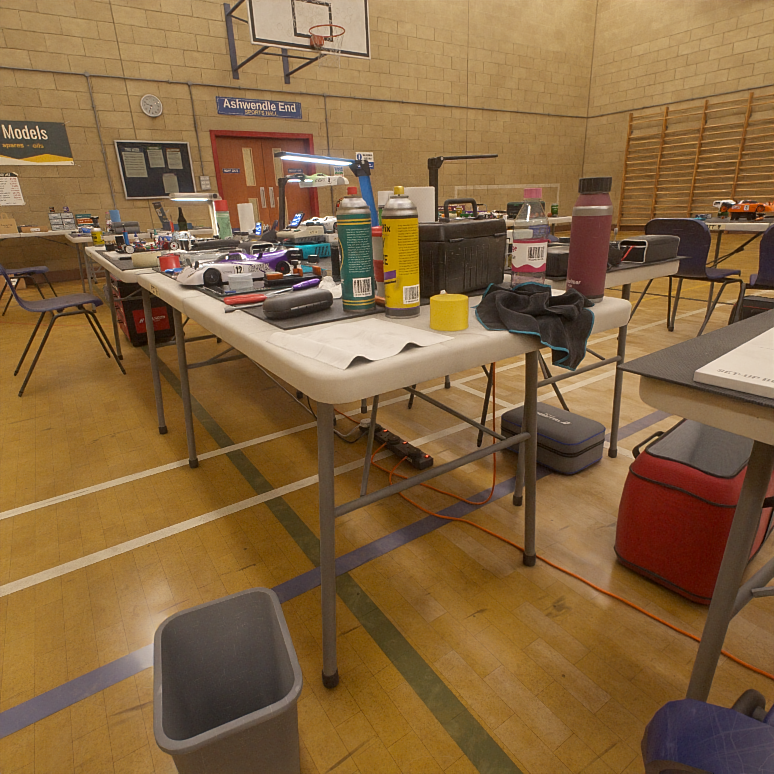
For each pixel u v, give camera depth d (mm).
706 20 10326
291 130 8804
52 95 6873
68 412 2512
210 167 8228
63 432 2284
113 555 1448
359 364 659
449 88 10385
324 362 671
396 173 10211
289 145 9023
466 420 1167
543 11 11229
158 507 1676
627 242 1515
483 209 11772
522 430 1528
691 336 3374
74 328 4360
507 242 1441
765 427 498
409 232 855
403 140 10102
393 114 9826
